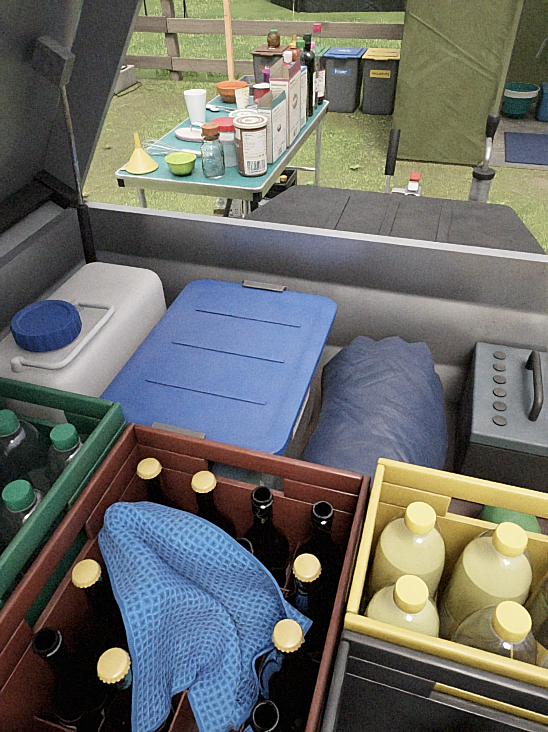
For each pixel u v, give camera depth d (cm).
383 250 98.3
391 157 164.9
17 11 78.2
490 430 86.2
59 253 108.2
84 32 92.4
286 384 83.9
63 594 64.0
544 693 45.1
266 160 161.7
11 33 79.7
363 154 371.0
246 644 68.1
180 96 490.8
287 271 107.3
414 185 196.8
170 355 90.0
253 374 85.9
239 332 94.2
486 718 50.5
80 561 66.7
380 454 77.7
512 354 100.0
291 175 265.2
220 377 85.6
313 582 60.2
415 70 324.4
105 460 69.0
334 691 45.6
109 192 334.3
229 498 77.1
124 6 87.8
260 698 63.7
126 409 80.8
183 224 107.6
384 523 70.3
